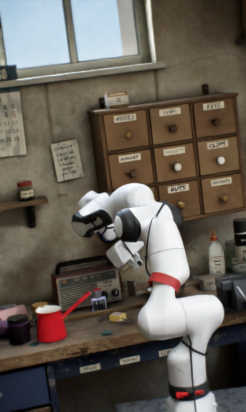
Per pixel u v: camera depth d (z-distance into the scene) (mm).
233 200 3347
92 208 2971
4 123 3251
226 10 3429
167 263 2495
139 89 3381
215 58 3443
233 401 2693
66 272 3228
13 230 3326
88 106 3338
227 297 2953
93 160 3371
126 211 2611
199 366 2487
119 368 3513
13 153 3274
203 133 3280
